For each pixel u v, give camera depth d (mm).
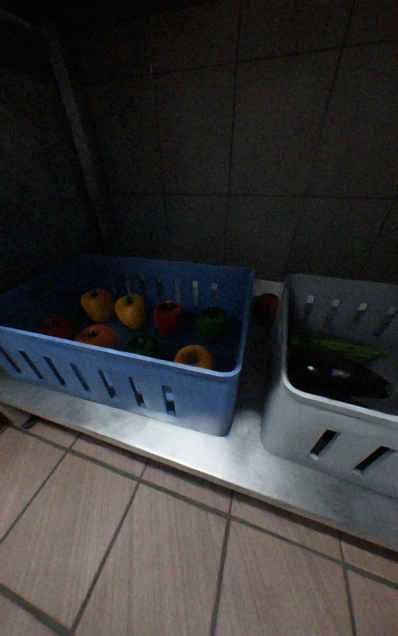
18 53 456
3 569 370
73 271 587
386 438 225
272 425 296
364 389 368
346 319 503
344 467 284
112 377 331
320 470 309
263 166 538
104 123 590
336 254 603
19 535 404
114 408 400
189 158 576
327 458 285
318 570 363
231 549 385
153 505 435
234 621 324
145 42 473
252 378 451
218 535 399
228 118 505
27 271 550
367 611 329
